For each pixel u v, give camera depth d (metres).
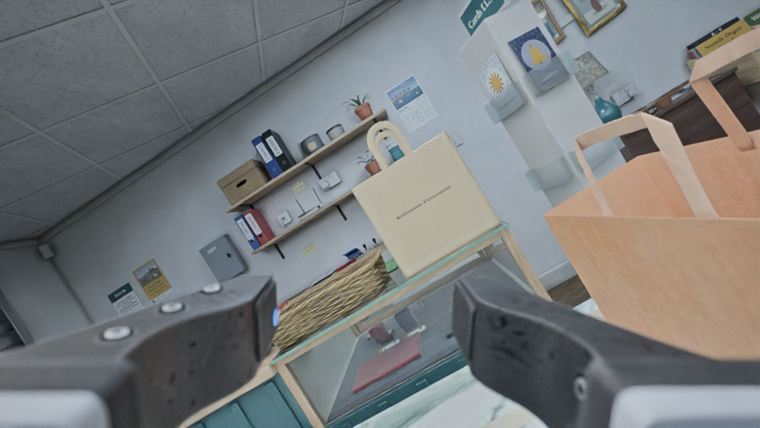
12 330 2.391
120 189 2.819
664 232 0.244
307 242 2.752
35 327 2.551
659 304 0.299
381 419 0.741
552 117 0.929
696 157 0.346
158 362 0.071
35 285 2.702
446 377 0.748
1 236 2.570
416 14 2.578
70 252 2.900
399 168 0.820
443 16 2.566
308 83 2.668
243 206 2.685
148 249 2.849
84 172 2.423
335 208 2.718
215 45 2.010
